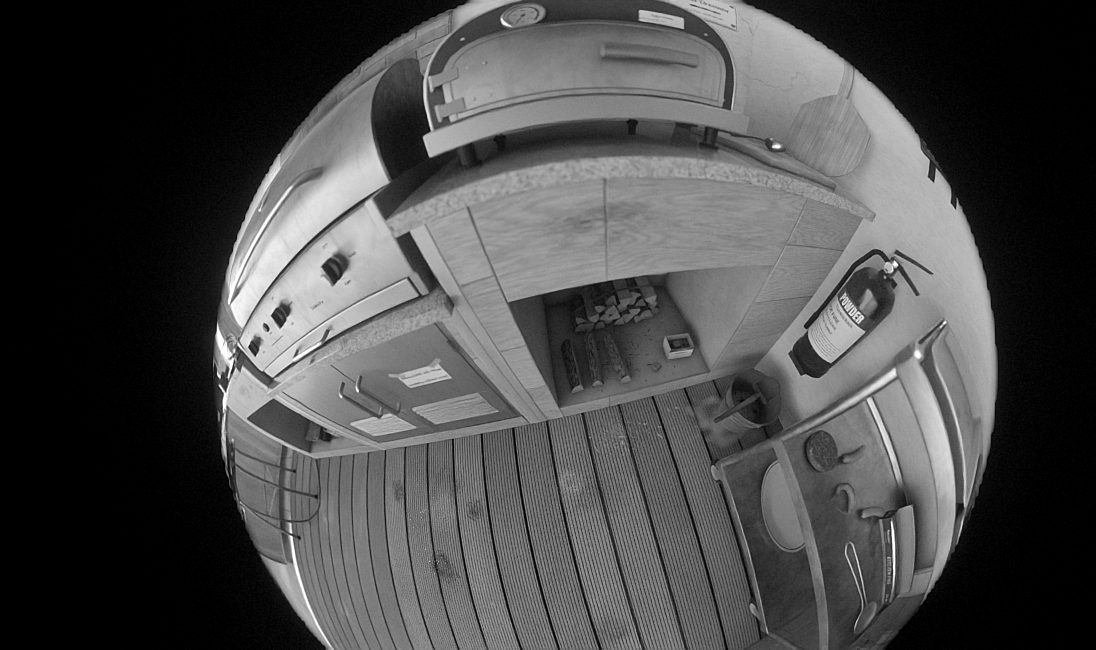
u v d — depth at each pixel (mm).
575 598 651
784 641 313
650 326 1113
